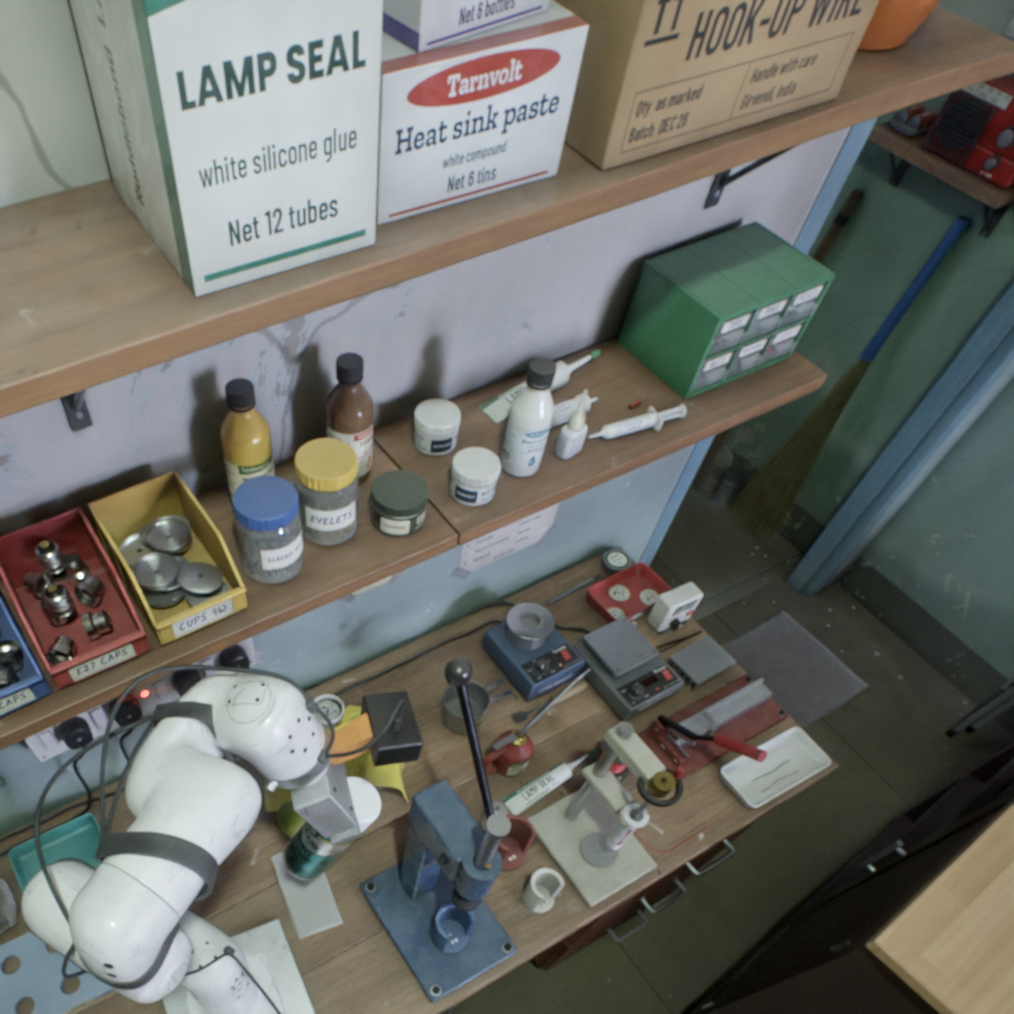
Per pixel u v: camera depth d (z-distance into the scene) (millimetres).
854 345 2158
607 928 1742
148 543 792
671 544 2622
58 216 564
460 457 853
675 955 1961
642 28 523
